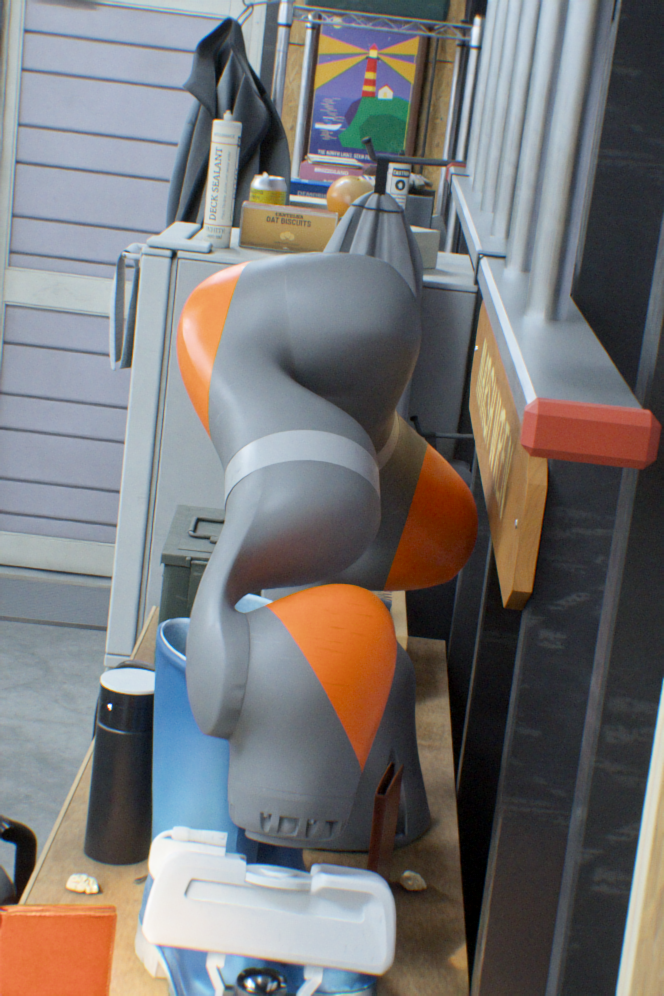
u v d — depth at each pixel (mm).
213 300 1775
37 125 6206
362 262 1775
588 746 1253
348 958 1543
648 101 1649
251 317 1750
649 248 1676
